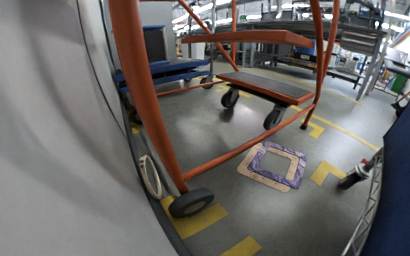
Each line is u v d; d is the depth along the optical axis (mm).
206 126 699
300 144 551
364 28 615
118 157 243
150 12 976
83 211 64
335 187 342
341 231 210
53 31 80
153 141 165
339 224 231
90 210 73
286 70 2190
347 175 309
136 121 700
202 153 538
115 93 661
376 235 54
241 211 329
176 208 254
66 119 100
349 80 1380
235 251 230
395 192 73
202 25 556
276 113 564
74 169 83
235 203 353
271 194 367
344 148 496
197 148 564
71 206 56
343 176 371
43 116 64
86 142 131
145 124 146
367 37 650
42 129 60
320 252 180
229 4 2201
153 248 119
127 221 118
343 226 221
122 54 94
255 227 283
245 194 377
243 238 259
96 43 389
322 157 471
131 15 74
